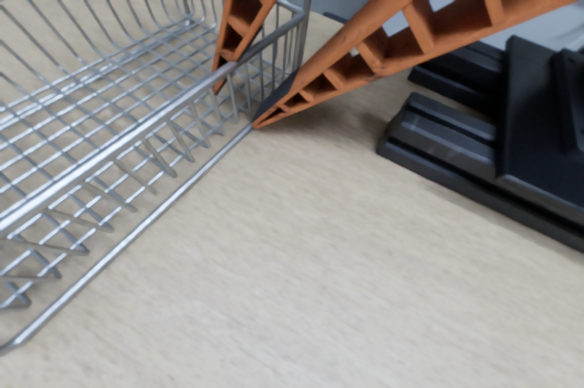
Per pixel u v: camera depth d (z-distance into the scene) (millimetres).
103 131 121
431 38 63
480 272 111
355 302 98
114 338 83
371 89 163
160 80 142
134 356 81
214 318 89
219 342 86
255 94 130
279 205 114
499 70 141
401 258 109
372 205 121
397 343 93
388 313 98
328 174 126
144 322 86
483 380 91
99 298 88
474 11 60
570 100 116
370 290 101
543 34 560
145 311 88
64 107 125
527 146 103
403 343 93
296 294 97
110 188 95
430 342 95
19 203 88
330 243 109
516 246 120
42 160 110
